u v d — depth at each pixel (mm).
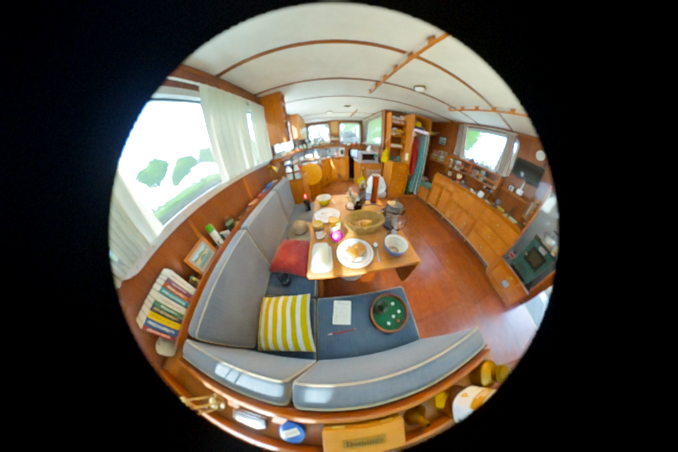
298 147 2517
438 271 1152
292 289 773
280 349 426
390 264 562
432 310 843
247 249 625
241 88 483
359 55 345
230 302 405
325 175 3344
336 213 916
